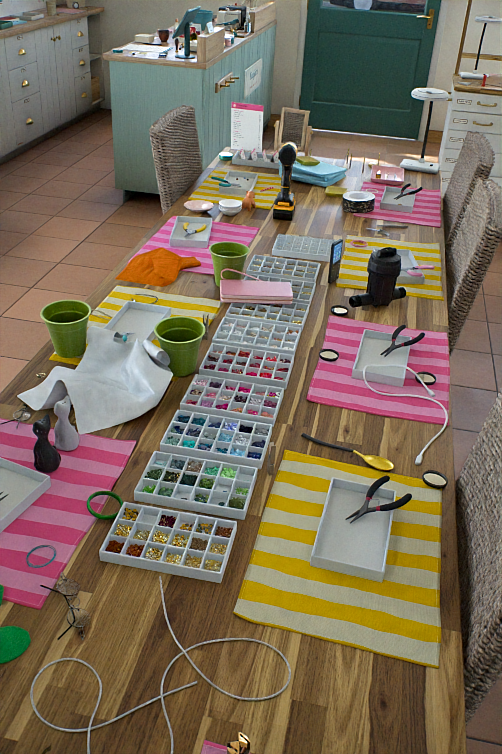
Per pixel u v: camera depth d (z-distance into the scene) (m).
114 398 1.563
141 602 1.160
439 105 6.502
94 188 5.117
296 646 1.105
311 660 1.086
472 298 2.112
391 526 1.333
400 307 2.096
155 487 1.373
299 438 1.546
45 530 1.280
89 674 1.047
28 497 1.319
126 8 6.626
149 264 2.250
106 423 1.547
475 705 1.156
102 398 1.566
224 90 4.874
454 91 4.292
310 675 1.064
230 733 0.983
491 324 3.670
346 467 1.469
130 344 1.712
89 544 1.260
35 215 4.621
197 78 4.380
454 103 4.294
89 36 6.753
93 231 4.449
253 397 1.644
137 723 0.988
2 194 4.918
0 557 1.223
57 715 0.992
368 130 6.740
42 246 4.212
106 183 5.221
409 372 1.793
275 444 1.524
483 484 1.344
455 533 1.328
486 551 1.228
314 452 1.508
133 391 1.640
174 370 1.708
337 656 1.094
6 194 4.922
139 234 4.440
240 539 1.288
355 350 1.871
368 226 2.638
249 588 1.192
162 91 4.463
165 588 1.187
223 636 1.114
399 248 2.472
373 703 1.031
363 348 1.874
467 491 1.414
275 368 1.740
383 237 2.553
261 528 1.310
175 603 1.162
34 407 1.568
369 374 1.740
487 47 6.189
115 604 1.155
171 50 4.654
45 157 5.677
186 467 1.429
